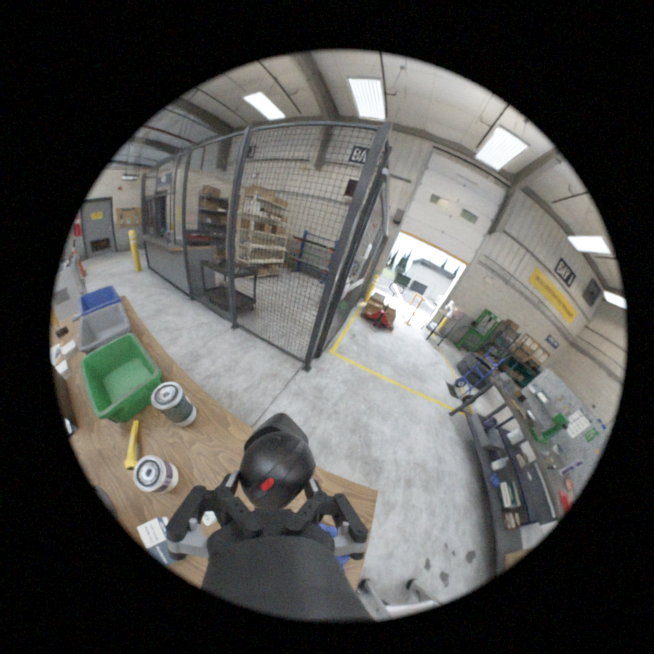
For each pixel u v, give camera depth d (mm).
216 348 1541
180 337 1427
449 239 3668
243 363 1533
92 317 298
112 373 301
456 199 3025
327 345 2225
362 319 3759
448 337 5181
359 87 973
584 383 2002
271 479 108
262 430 175
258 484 104
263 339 1823
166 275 2092
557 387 863
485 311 4005
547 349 3624
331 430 1273
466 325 4724
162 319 1492
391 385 2056
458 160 2421
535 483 439
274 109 1676
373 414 1559
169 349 1240
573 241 1321
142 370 396
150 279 2054
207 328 1726
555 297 2831
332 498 107
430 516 764
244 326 2041
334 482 396
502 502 666
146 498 140
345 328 3038
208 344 1536
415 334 4250
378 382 2025
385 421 1524
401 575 375
